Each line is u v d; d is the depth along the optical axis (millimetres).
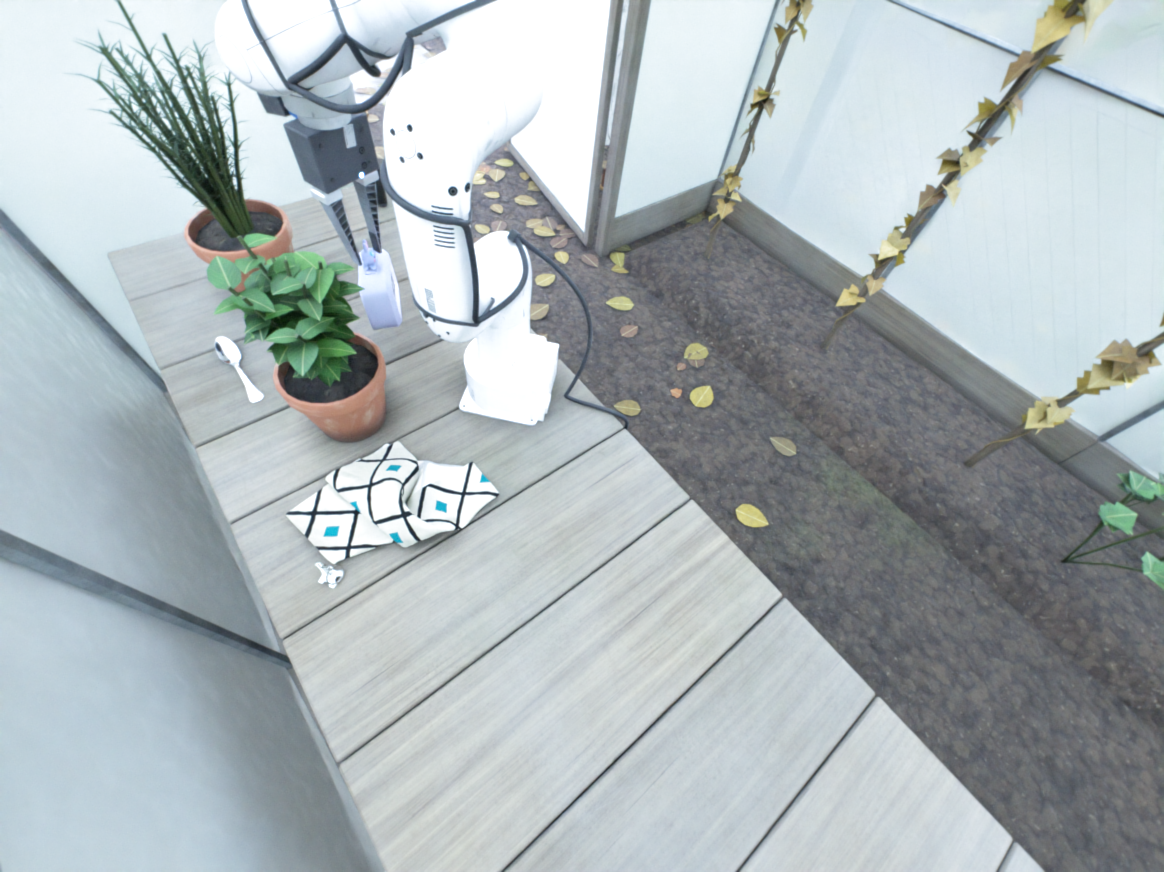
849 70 1740
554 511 716
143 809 451
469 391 795
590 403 821
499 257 580
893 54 1622
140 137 623
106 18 874
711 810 540
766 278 2102
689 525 726
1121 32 1245
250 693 815
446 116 377
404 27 423
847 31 1692
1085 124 1373
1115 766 1275
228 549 1098
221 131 679
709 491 1599
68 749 416
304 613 606
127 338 1255
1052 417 1366
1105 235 1437
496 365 724
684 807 539
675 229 2380
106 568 640
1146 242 1381
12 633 438
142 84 633
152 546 781
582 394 839
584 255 2193
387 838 500
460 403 797
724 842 526
